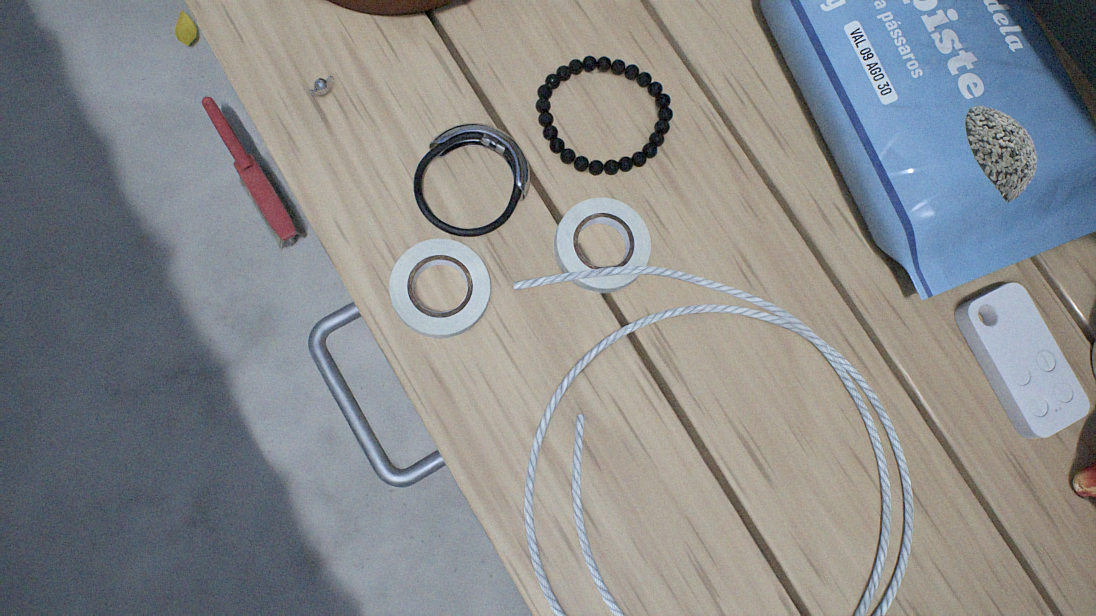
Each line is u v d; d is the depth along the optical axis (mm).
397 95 349
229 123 1211
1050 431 338
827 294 352
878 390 344
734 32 381
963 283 342
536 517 312
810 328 347
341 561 1075
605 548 312
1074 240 377
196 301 1137
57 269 1122
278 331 1142
